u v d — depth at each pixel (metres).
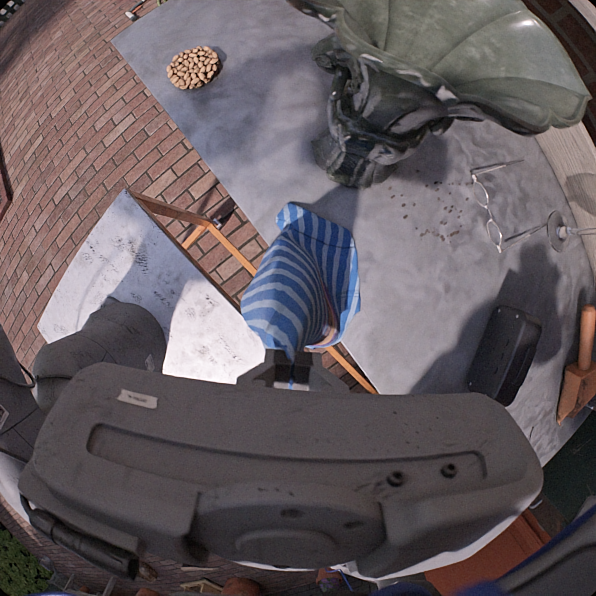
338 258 0.384
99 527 0.060
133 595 1.734
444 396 0.126
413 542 0.061
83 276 0.482
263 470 0.088
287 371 0.160
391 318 0.399
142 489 0.069
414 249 0.386
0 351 0.172
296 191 0.374
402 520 0.066
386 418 0.112
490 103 0.080
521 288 0.397
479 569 1.015
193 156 1.169
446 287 0.395
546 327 0.408
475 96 0.080
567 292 0.400
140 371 0.122
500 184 0.373
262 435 0.099
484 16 0.096
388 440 0.101
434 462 0.093
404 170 0.371
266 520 0.066
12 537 1.699
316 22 0.331
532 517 1.073
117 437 0.088
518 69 0.104
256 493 0.065
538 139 0.352
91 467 0.070
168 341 0.502
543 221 0.381
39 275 1.223
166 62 0.336
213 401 0.112
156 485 0.072
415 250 0.387
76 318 0.493
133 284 0.486
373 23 0.130
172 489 0.072
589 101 0.221
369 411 0.115
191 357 0.507
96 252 0.476
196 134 0.359
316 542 0.068
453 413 0.114
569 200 0.368
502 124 0.088
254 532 0.068
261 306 0.253
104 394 0.103
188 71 0.326
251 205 0.375
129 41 0.322
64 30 0.945
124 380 0.113
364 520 0.067
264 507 0.063
